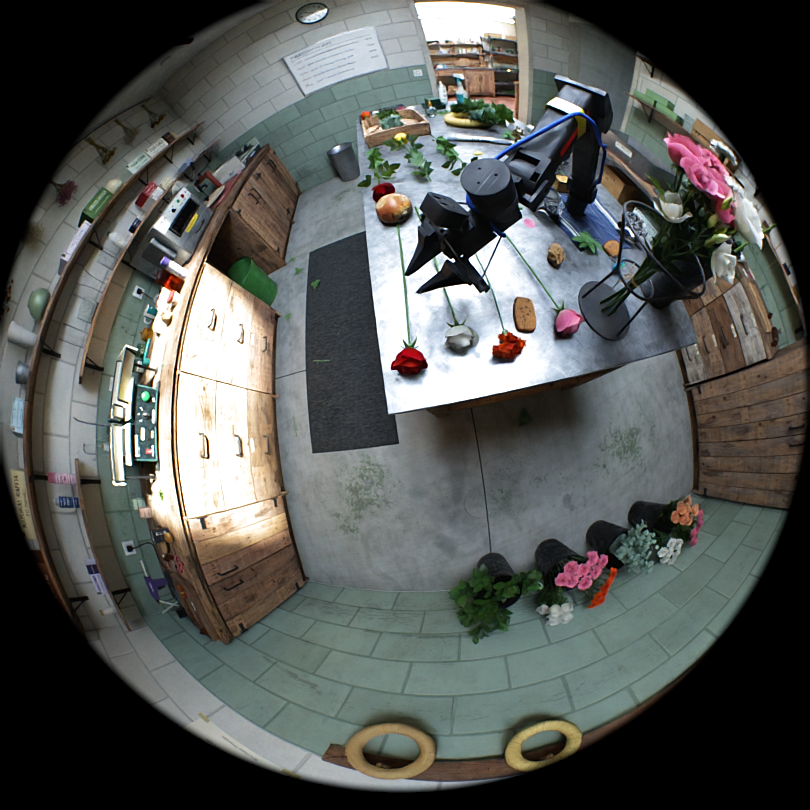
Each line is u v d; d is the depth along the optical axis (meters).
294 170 1.832
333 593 1.100
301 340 1.618
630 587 0.435
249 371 1.282
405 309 0.442
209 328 0.983
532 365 0.389
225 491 0.894
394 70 0.773
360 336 1.500
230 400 1.088
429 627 0.735
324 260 1.740
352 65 0.651
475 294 0.441
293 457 1.452
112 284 0.562
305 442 1.451
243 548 0.856
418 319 0.457
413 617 0.835
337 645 0.607
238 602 0.630
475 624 0.691
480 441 1.216
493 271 0.442
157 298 0.899
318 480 1.380
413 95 1.105
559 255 0.385
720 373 0.471
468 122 0.570
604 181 1.011
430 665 0.466
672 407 0.889
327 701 0.240
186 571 0.495
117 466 0.415
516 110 1.358
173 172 0.745
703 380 0.649
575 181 0.307
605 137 0.600
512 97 2.180
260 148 1.297
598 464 1.009
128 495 0.578
